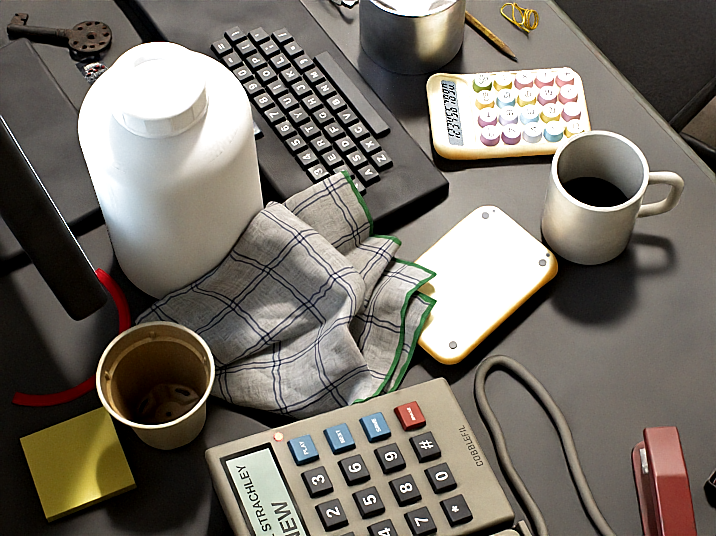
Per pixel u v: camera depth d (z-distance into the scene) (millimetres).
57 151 1309
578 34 1391
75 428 1180
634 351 1220
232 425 1191
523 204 1294
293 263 1183
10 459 1178
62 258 1040
